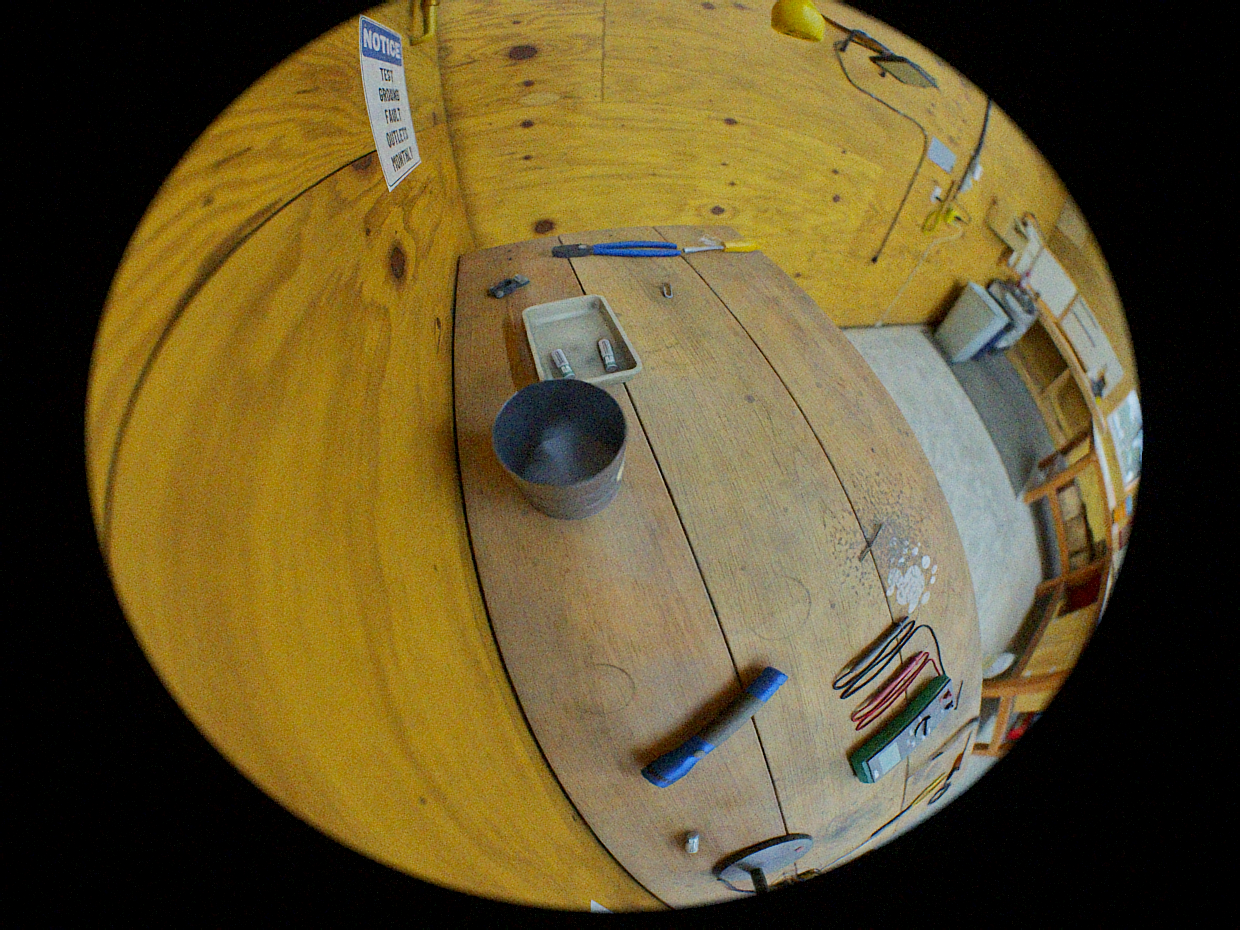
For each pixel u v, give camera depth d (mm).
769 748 191
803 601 281
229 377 65
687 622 277
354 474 153
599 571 302
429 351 341
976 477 1290
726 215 965
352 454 156
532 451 356
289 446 101
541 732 211
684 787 170
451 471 332
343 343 160
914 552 297
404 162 242
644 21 234
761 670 246
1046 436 1498
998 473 1298
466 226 729
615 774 184
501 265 549
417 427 268
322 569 100
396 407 232
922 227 1008
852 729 185
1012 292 1310
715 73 421
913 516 322
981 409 1573
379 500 173
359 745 52
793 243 1126
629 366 412
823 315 507
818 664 242
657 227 638
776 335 468
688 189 846
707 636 269
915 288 1535
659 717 224
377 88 106
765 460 363
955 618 236
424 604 178
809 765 166
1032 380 1775
